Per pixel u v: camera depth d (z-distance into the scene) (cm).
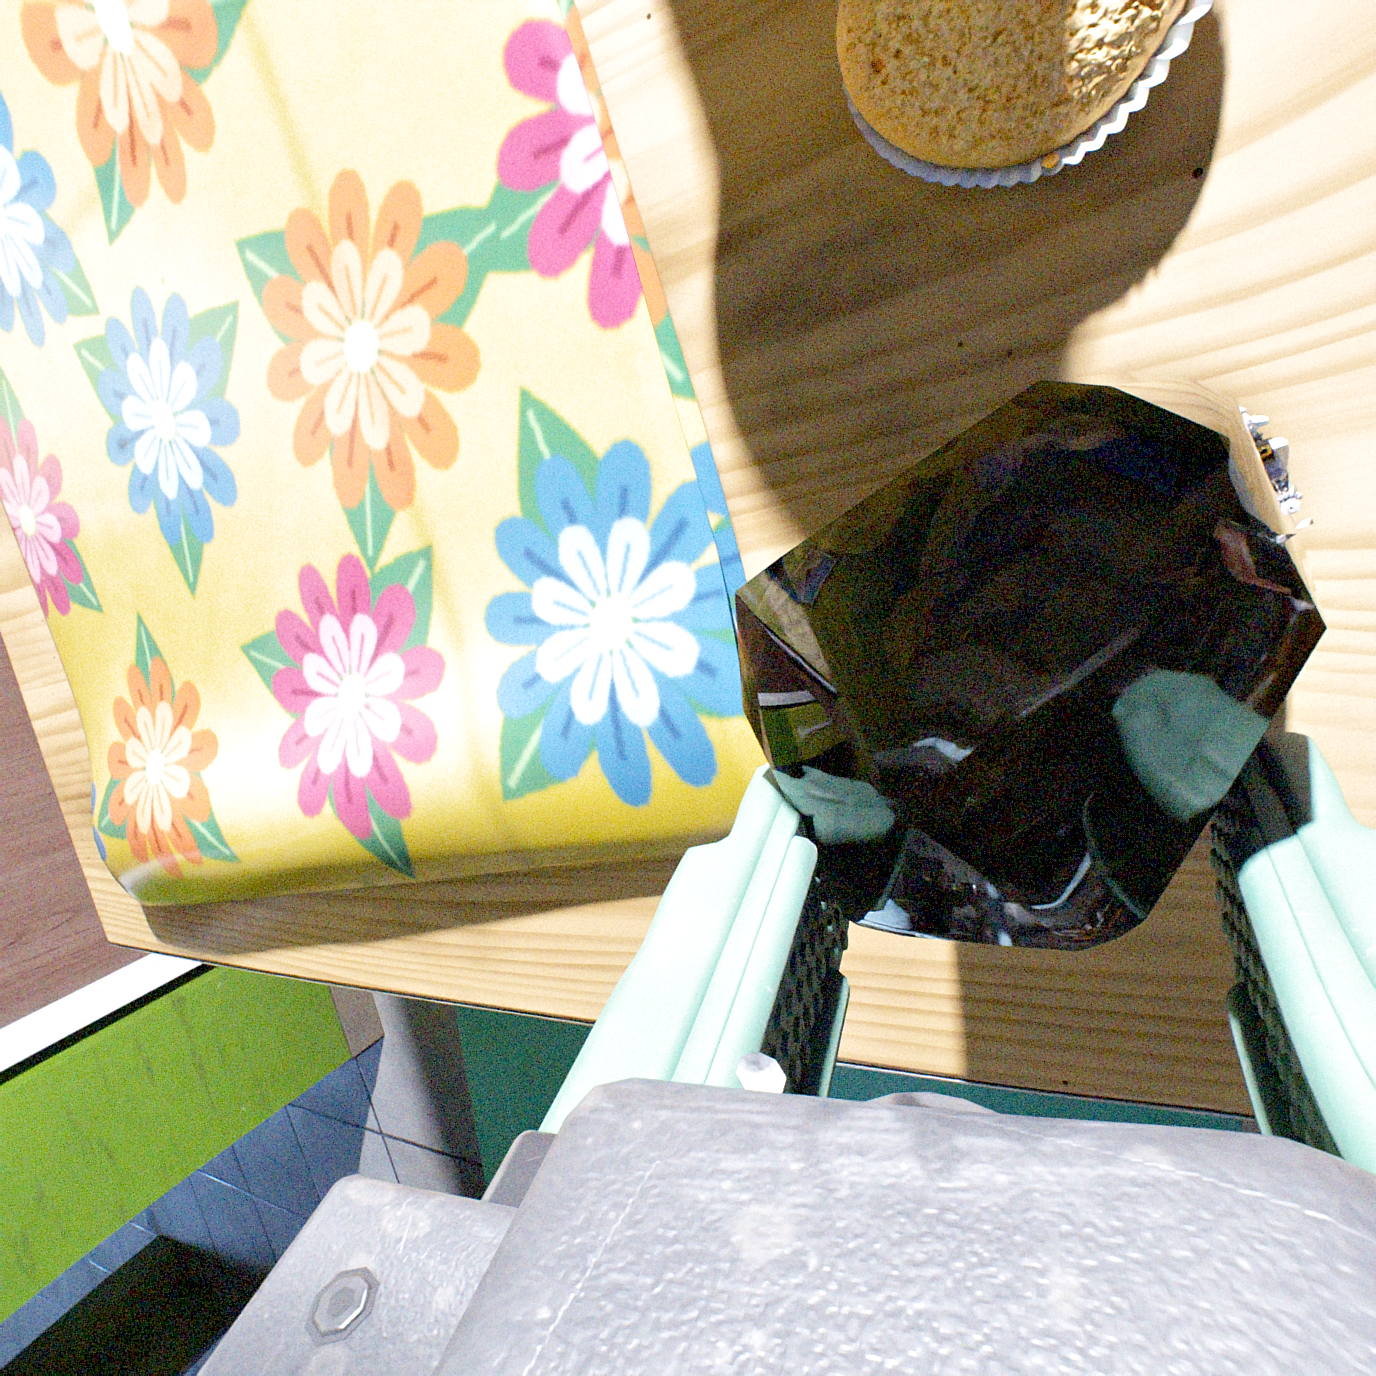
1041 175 18.4
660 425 24.4
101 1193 132.8
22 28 34.5
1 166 38.1
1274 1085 8.4
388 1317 5.2
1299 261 16.5
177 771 42.0
